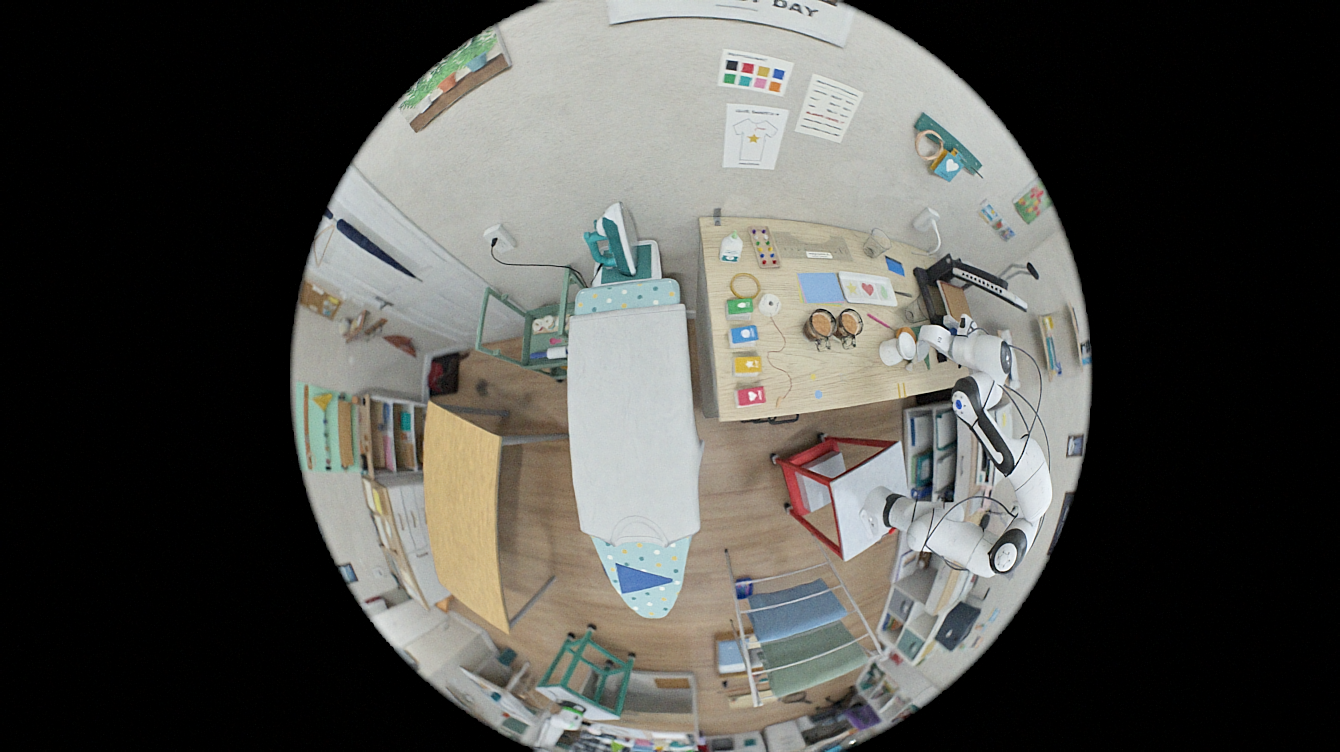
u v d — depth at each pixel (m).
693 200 0.678
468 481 0.771
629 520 0.640
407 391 1.258
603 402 0.693
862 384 0.668
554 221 0.668
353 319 0.531
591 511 0.640
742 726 0.861
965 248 0.641
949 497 1.025
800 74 0.225
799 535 1.413
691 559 1.391
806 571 1.361
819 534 0.960
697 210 0.725
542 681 0.569
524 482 1.456
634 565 0.619
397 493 0.698
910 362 0.654
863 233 0.765
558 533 1.402
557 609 1.275
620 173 0.538
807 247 0.741
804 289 0.711
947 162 0.259
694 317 1.625
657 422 0.685
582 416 0.686
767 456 1.504
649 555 0.626
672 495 0.652
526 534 1.388
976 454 0.786
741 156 0.505
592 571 1.360
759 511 1.447
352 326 0.524
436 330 1.165
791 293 0.711
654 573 0.615
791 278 0.719
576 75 0.212
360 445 0.604
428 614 0.769
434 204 0.369
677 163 0.528
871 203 0.604
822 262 0.733
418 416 1.356
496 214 0.545
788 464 1.196
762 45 0.165
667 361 0.712
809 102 0.299
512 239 0.676
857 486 0.758
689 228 0.815
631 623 1.282
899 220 0.645
